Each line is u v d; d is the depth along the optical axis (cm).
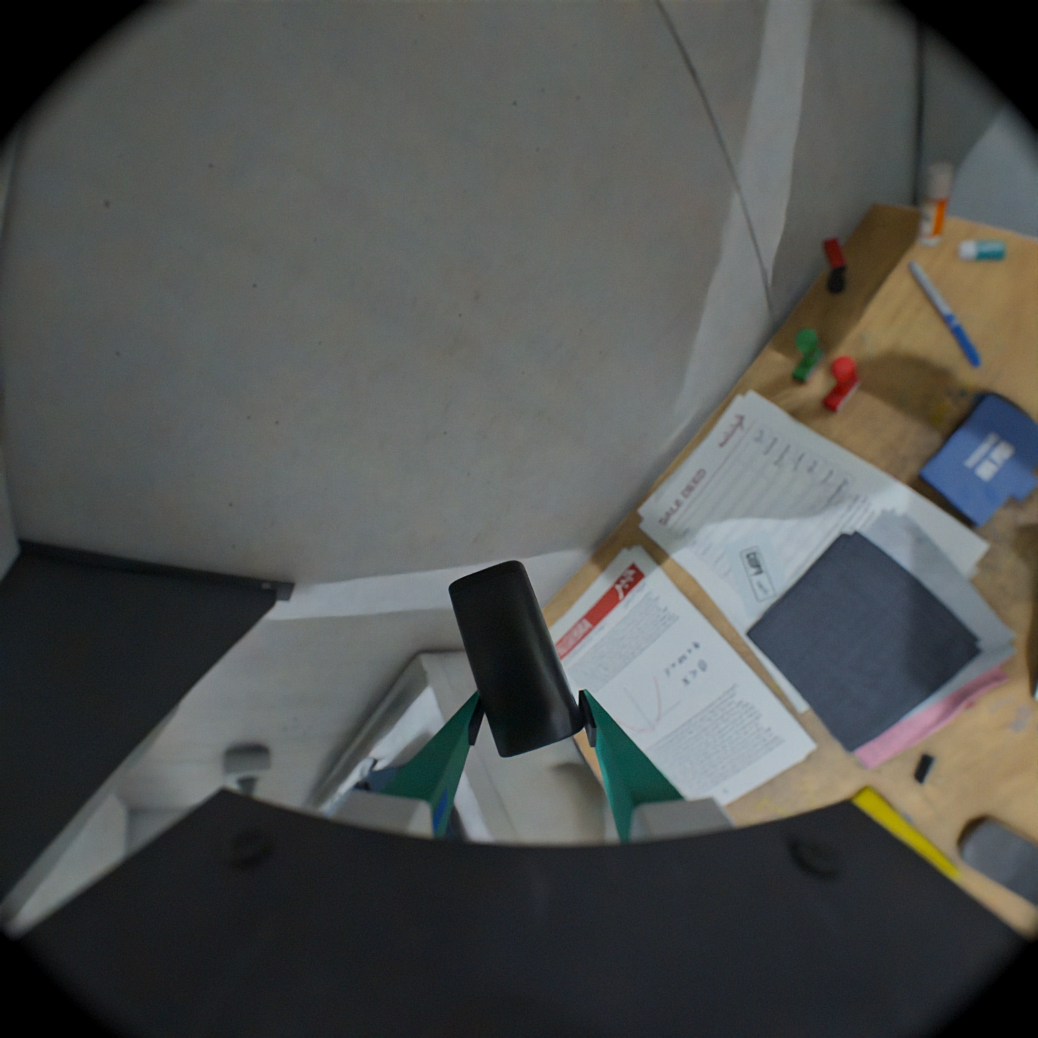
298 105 8.6
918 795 16.5
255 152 9.2
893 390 23.7
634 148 15.7
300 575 27.4
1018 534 15.1
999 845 10.3
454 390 23.4
